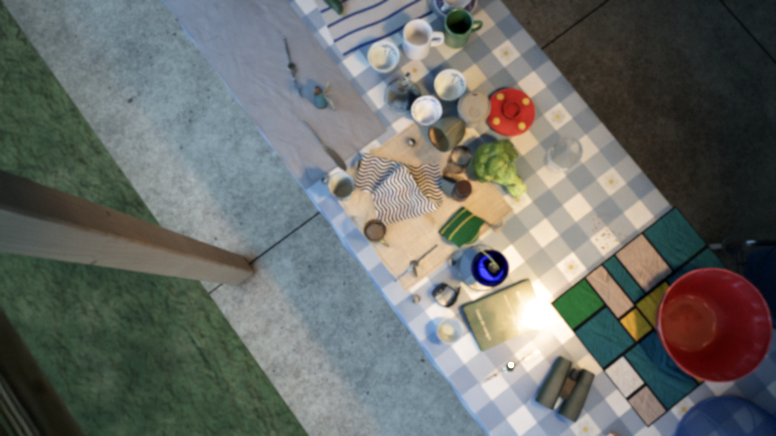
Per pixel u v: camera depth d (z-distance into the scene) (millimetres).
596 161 1765
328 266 2471
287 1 1834
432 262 1722
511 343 1692
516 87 1796
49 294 2485
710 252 1727
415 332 1696
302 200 2509
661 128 2553
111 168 2528
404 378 2409
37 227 958
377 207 1740
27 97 2571
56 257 1100
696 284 1668
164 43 2605
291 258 2476
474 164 1692
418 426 2383
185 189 2516
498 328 1672
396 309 1707
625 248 1728
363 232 1642
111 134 2549
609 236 1734
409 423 2385
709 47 2603
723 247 2396
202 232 2491
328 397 2399
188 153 2537
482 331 1671
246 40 1815
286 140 1772
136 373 2441
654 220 1740
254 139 2546
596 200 1749
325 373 2412
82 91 2575
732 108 2565
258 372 2412
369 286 2460
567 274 1719
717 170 2527
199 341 2429
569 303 1706
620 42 2606
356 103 1788
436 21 1825
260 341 2429
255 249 2481
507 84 1797
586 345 1690
